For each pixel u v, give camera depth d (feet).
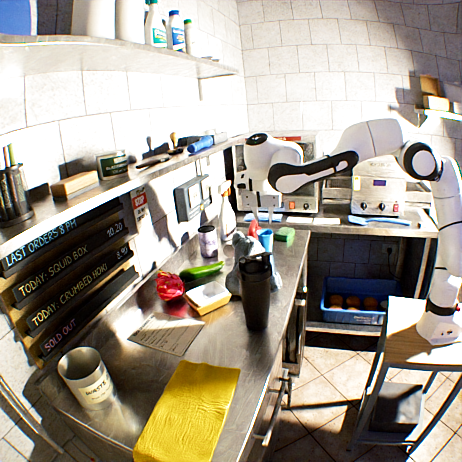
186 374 2.241
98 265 2.427
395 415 3.365
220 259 4.076
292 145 2.829
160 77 3.343
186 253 4.146
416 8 4.221
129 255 2.812
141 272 3.280
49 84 1.866
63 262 2.055
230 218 4.564
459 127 5.072
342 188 5.560
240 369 2.262
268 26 5.722
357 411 4.396
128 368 2.325
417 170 2.200
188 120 4.107
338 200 5.158
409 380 4.717
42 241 1.859
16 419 1.502
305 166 2.561
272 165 2.727
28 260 1.728
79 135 2.291
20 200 1.441
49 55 1.381
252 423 1.775
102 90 2.467
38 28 1.532
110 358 2.438
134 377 2.228
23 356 1.753
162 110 3.466
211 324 2.826
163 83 3.418
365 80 5.549
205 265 3.955
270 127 6.702
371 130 2.396
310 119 6.325
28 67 1.428
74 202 1.655
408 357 2.679
